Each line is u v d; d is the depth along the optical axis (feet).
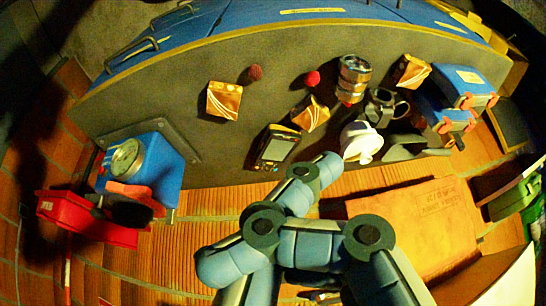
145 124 0.985
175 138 1.136
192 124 1.089
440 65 0.713
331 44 0.717
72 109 0.762
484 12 1.712
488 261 0.754
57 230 1.783
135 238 1.588
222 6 1.278
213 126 1.125
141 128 1.009
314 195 0.260
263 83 0.888
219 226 1.710
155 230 1.737
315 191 0.258
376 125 0.906
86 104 0.771
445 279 1.033
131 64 0.899
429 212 1.198
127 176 0.827
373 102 0.852
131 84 0.760
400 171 1.748
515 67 1.234
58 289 1.074
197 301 1.303
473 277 0.705
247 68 0.806
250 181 1.855
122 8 2.054
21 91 1.067
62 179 2.207
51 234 1.575
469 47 0.587
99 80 0.967
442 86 0.706
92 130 0.973
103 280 1.360
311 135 1.281
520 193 0.668
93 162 2.395
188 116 1.026
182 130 1.125
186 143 1.217
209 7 1.380
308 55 0.766
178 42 0.885
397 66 0.792
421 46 0.671
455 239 1.004
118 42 2.628
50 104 1.867
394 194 1.335
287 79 0.877
